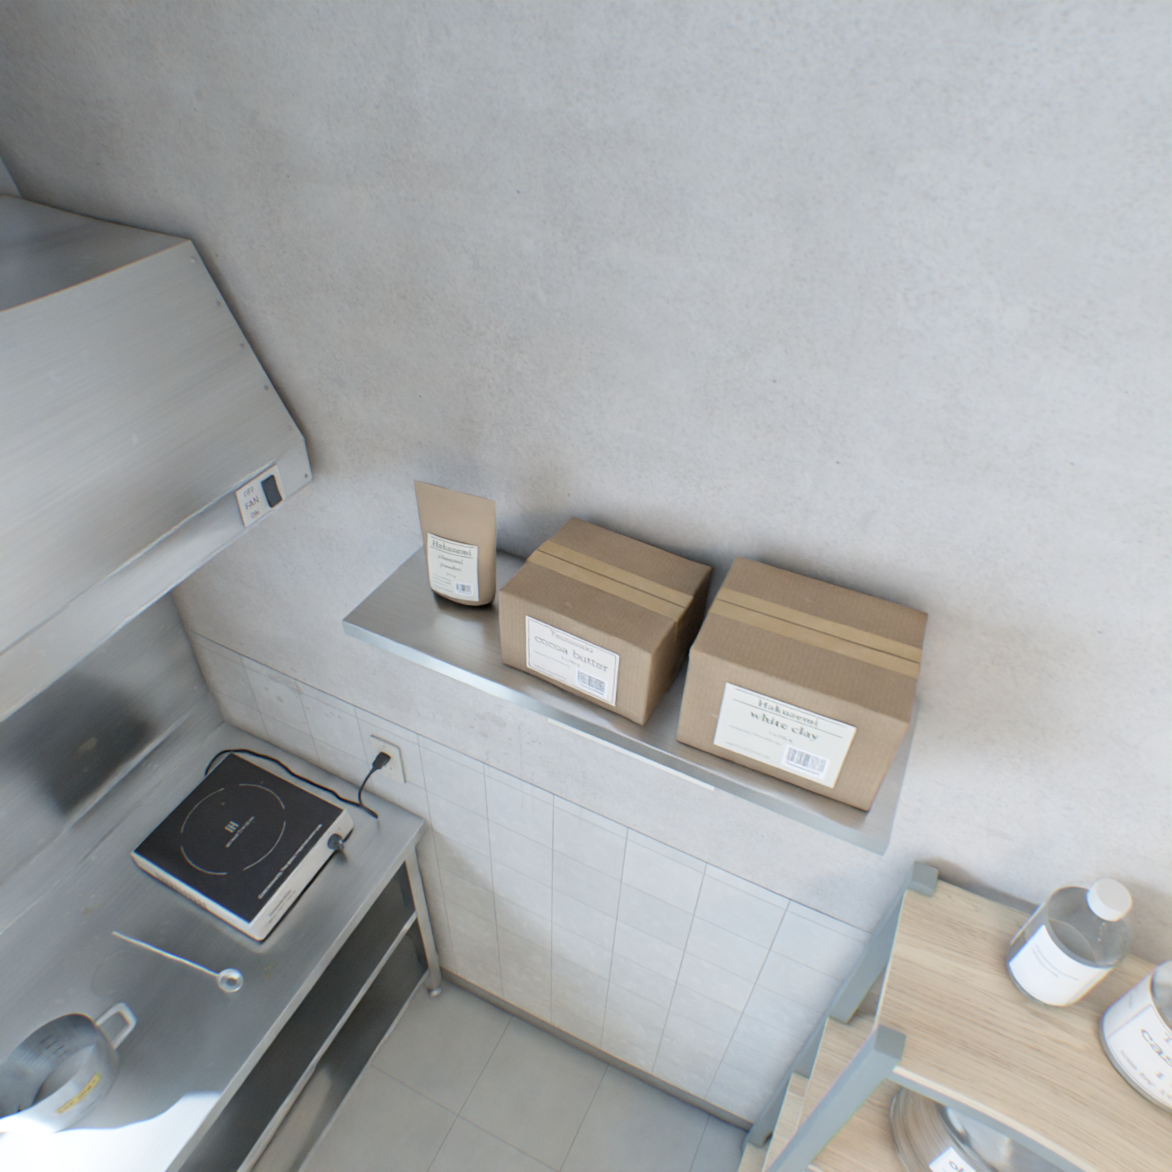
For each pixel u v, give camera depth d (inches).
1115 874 39.98
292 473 46.05
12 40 39.34
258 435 43.62
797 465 34.44
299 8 31.80
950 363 29.34
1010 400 29.16
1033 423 29.27
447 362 39.37
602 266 32.99
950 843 43.79
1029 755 38.05
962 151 25.23
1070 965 36.41
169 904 61.79
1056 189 24.68
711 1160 79.04
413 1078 83.27
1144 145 23.13
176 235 42.19
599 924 66.97
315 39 32.30
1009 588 33.53
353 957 72.93
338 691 63.13
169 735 69.58
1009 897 44.29
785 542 36.99
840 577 36.82
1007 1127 36.01
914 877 43.66
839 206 27.87
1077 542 31.10
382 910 76.58
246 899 60.25
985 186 25.53
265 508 44.70
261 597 59.88
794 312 30.72
